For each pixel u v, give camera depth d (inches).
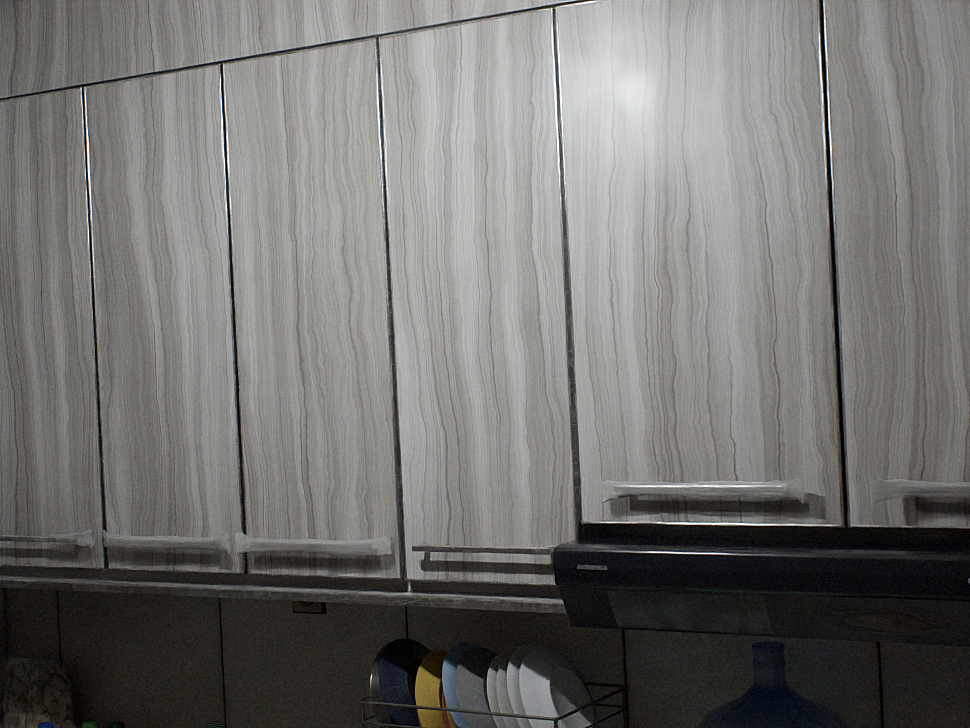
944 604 91.83
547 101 108.82
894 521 97.68
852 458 98.88
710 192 103.08
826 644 114.34
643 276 105.61
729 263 102.56
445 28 112.72
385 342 116.02
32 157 133.20
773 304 101.16
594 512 107.92
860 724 113.26
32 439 134.13
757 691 117.07
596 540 105.70
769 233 101.16
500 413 111.37
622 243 106.31
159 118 126.15
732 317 102.57
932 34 95.68
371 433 116.87
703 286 103.50
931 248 96.08
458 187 112.55
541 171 109.21
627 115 105.86
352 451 117.76
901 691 111.74
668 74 104.31
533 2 109.30
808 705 115.14
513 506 111.06
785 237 100.64
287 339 120.46
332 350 118.41
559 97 108.84
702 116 103.20
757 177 101.45
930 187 96.00
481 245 111.75
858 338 98.47
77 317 131.16
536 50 109.13
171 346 126.20
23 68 133.62
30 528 134.54
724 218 102.65
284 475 120.97
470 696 116.94
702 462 103.89
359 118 116.60
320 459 119.24
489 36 110.95
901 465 97.36
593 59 106.99
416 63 114.01
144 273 127.39
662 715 120.95
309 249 119.20
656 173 104.93
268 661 139.71
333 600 119.14
